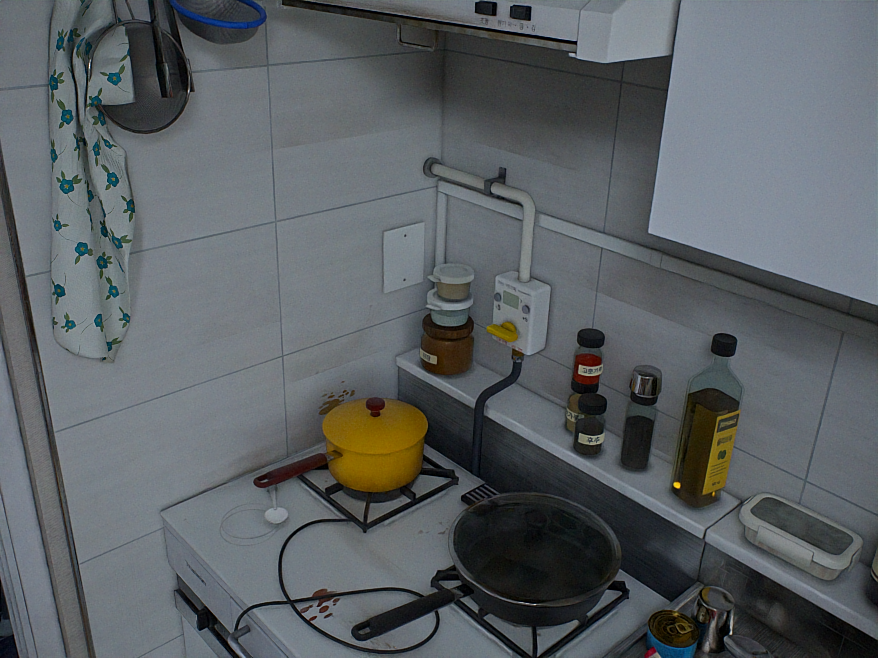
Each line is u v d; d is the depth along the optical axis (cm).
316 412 163.7
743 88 84.3
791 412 122.5
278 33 131.6
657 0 85.1
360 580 132.0
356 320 162.6
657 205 95.3
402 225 162.4
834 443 118.9
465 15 95.2
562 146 140.7
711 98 87.1
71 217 112.7
